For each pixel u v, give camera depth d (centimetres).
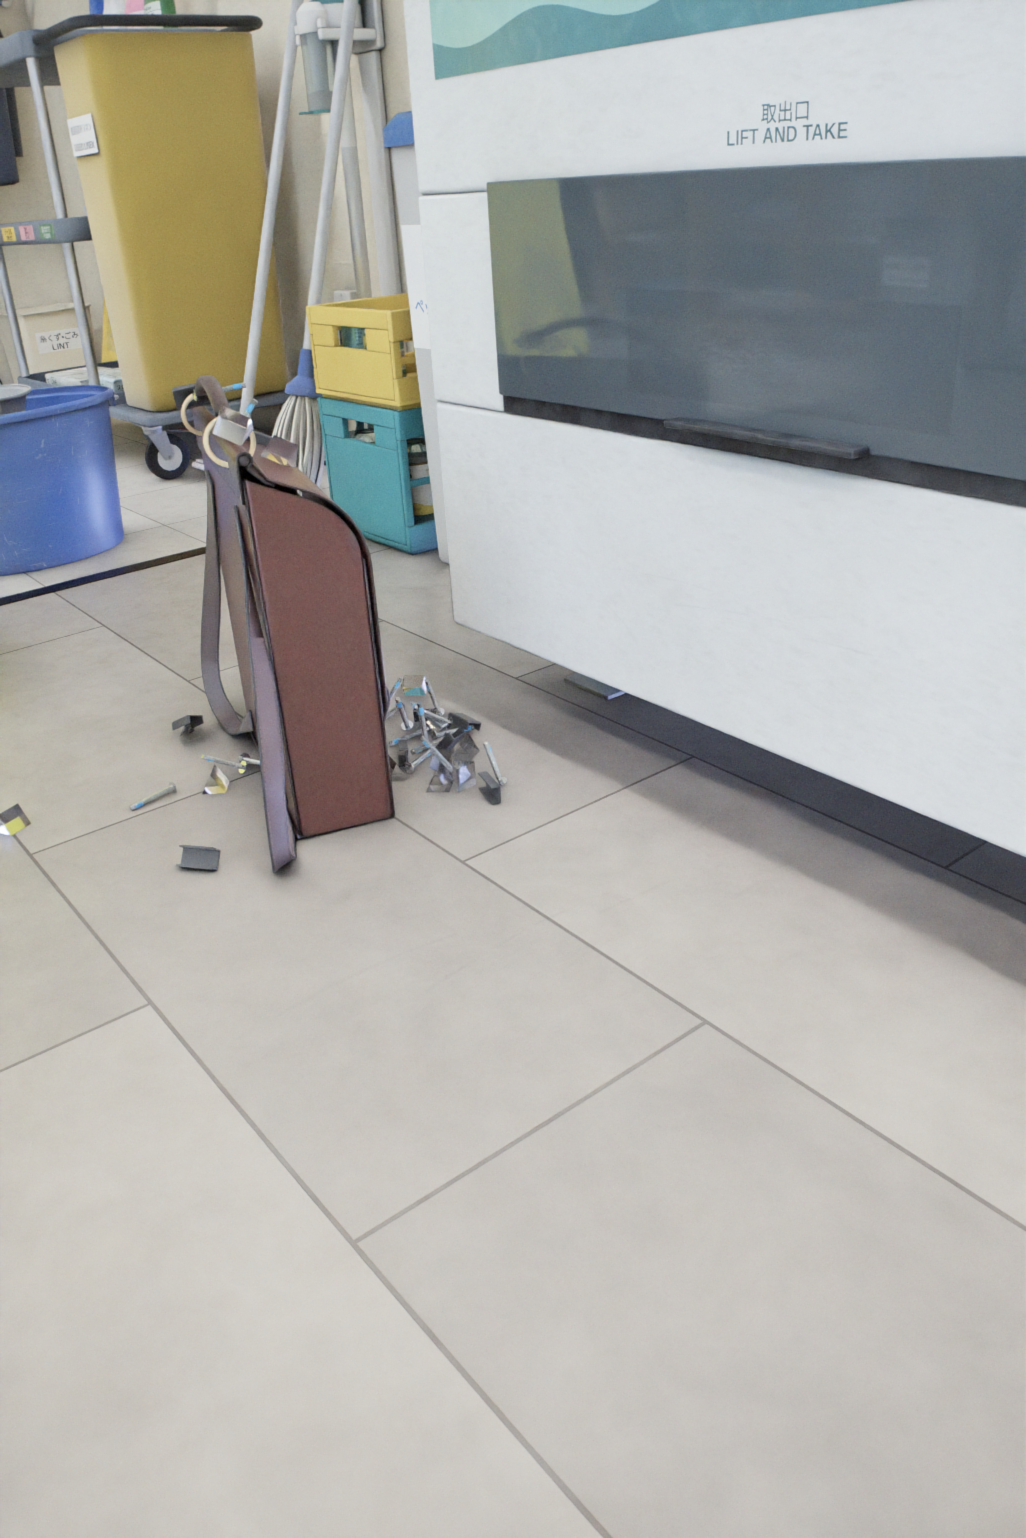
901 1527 50.7
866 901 95.1
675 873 100.7
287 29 234.0
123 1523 52.9
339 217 241.9
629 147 85.9
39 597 182.9
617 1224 67.3
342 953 93.0
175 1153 74.3
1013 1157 69.8
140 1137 75.7
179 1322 62.8
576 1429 56.1
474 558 120.5
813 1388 57.2
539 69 90.3
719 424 86.4
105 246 235.3
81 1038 85.1
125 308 237.9
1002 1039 79.3
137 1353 61.2
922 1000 83.6
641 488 97.4
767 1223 66.7
